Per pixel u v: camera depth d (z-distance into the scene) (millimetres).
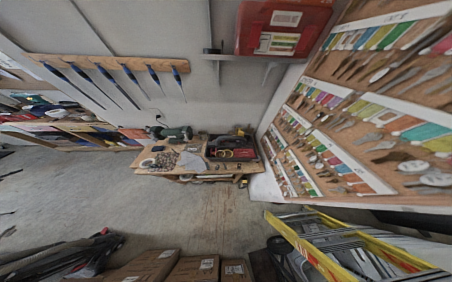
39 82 1123
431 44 161
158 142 954
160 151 871
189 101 700
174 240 980
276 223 909
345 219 1158
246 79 579
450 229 786
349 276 424
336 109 296
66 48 443
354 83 255
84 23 383
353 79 257
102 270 820
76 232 997
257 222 1108
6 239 944
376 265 687
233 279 675
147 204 1197
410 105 173
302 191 412
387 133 203
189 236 1005
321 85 329
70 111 1211
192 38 426
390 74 200
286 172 525
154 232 1017
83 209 1138
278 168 601
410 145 179
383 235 778
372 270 687
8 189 1264
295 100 462
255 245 974
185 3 349
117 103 699
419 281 390
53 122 1029
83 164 1567
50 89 1195
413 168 169
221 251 937
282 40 320
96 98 661
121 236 960
